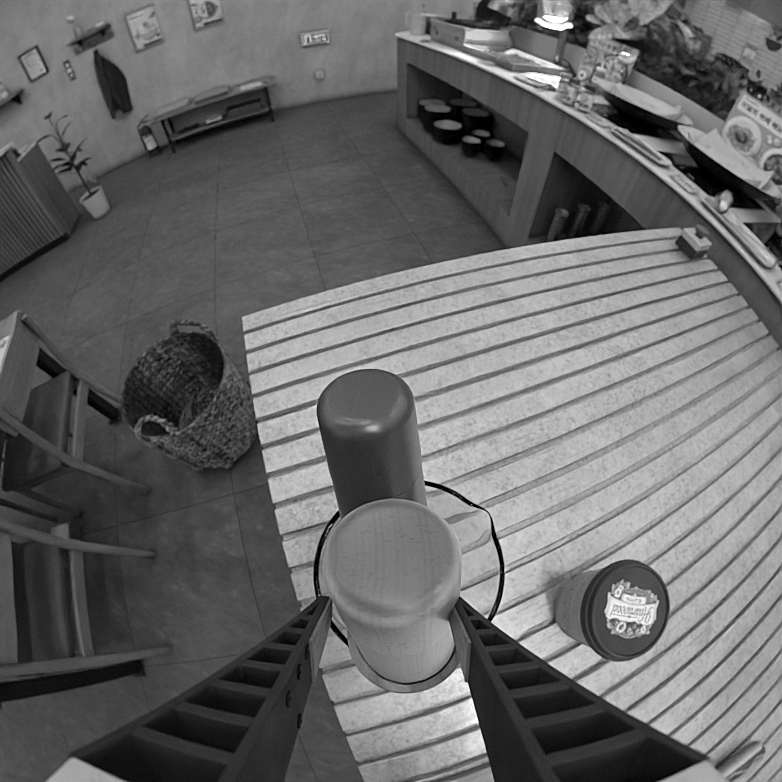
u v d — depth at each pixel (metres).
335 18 2.454
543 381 0.545
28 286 2.042
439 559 0.109
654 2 0.771
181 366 1.302
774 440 0.477
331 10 2.361
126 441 1.394
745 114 0.738
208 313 1.729
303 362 0.569
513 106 1.334
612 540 0.426
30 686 0.467
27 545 0.745
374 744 0.316
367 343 0.583
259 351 0.581
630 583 0.303
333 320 0.608
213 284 1.833
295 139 2.746
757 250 0.661
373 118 2.939
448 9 2.573
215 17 2.038
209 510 1.260
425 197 2.171
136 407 1.116
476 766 0.296
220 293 1.795
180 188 2.451
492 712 0.062
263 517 1.252
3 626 0.416
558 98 1.105
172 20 1.882
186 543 1.196
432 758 0.305
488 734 0.062
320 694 0.957
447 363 0.577
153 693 0.905
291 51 2.659
